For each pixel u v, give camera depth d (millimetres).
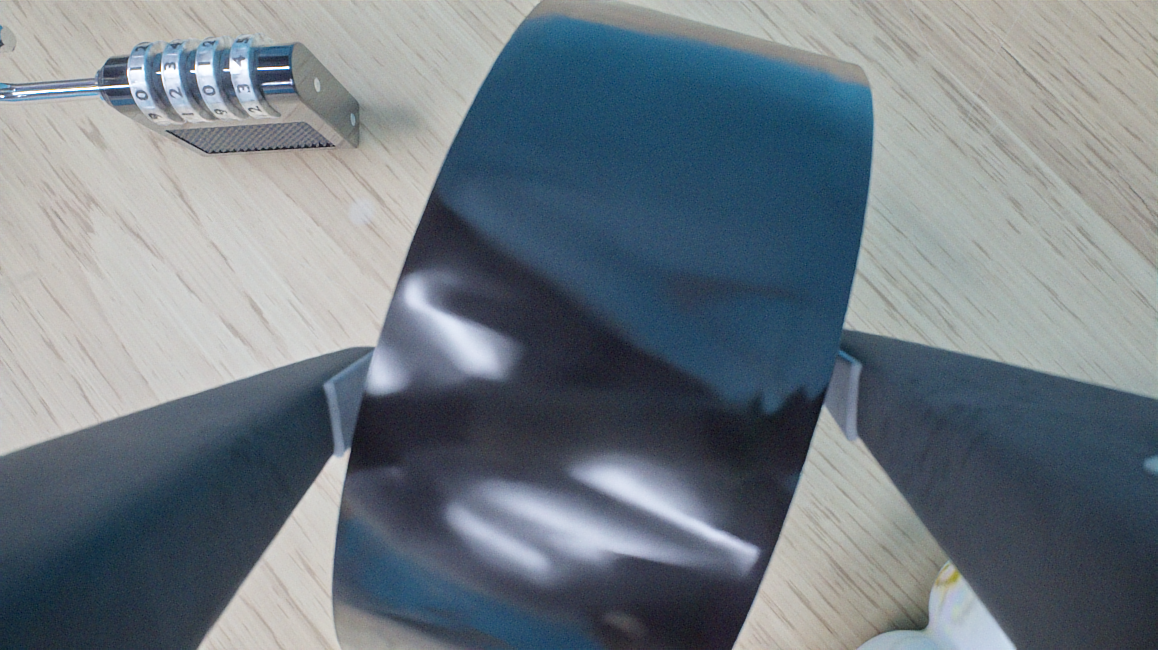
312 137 202
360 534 79
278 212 213
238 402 72
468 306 74
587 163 77
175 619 51
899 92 202
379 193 211
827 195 77
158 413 69
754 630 192
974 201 197
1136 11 198
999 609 51
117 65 171
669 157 78
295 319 210
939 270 196
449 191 76
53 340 215
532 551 75
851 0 205
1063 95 198
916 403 64
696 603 73
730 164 78
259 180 214
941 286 196
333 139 202
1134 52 197
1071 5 200
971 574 55
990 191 197
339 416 82
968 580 55
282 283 211
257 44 170
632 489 72
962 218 197
